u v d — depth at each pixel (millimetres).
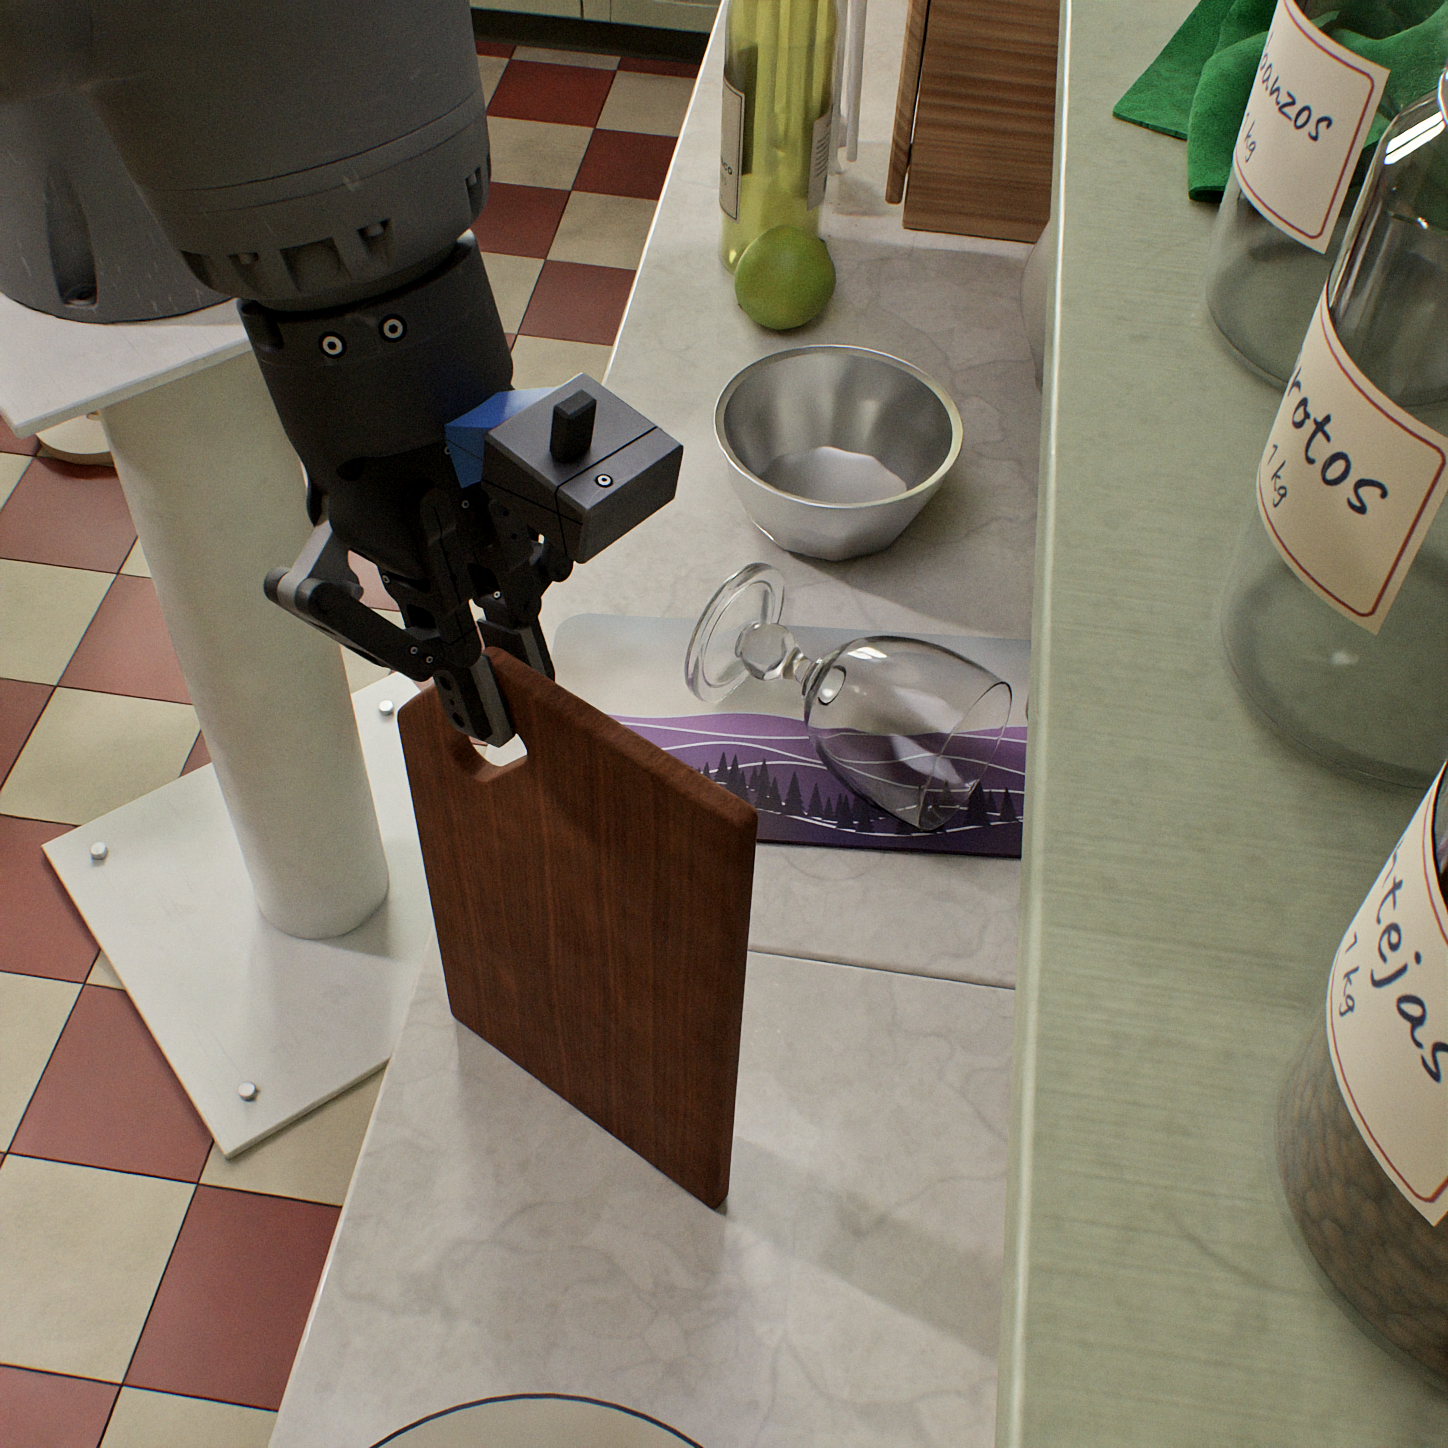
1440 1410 333
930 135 1221
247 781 1632
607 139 2927
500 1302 743
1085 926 404
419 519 528
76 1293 1601
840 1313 745
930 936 874
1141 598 475
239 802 1670
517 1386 720
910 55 1177
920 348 1191
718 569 1042
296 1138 1710
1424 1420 331
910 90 1197
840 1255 762
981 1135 802
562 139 2922
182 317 1162
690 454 1110
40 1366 1556
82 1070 1751
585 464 472
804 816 916
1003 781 936
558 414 459
